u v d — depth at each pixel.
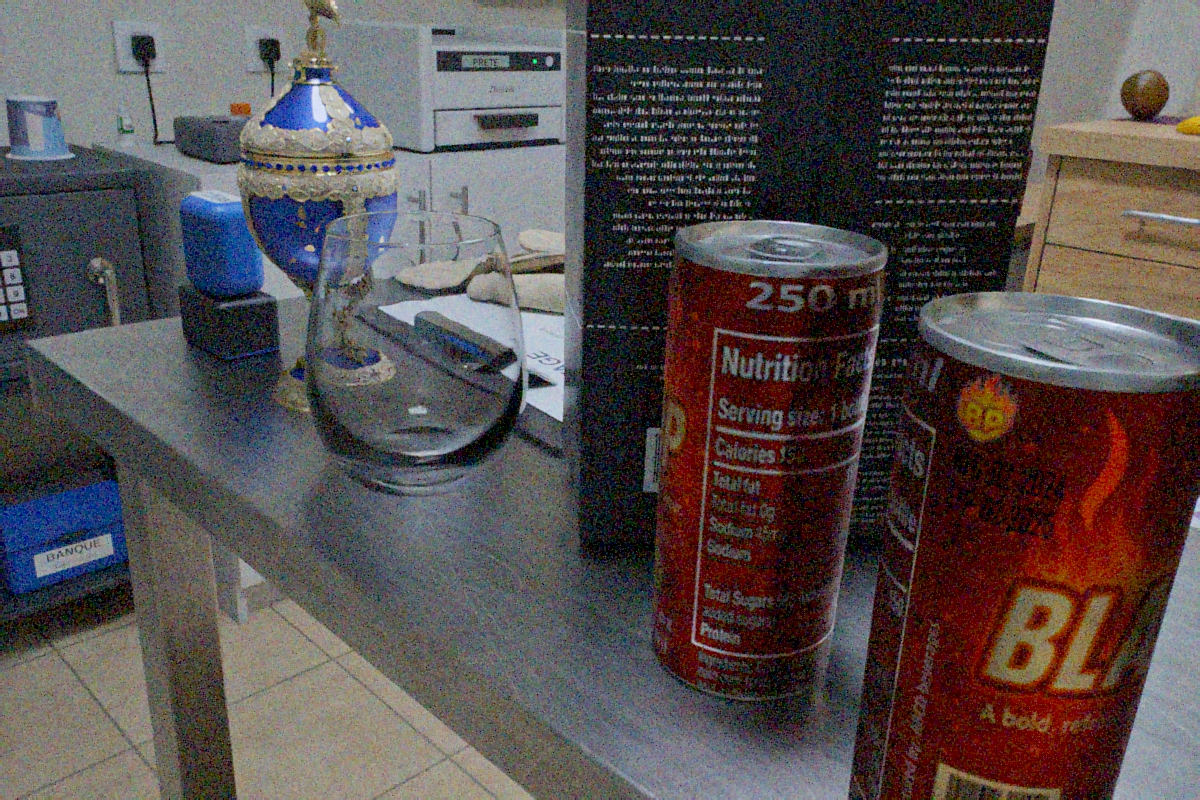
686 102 0.298
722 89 0.298
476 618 0.309
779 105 0.301
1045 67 2.199
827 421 0.248
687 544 0.267
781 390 0.242
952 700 0.196
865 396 0.257
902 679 0.204
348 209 0.425
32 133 1.605
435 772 1.507
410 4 2.207
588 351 0.323
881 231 0.317
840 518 0.265
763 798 0.243
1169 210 1.560
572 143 0.332
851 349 0.244
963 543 0.186
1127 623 0.184
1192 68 2.003
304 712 1.623
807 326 0.237
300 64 0.425
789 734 0.265
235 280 0.513
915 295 0.327
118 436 0.467
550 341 0.558
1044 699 0.188
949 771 0.200
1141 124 1.712
